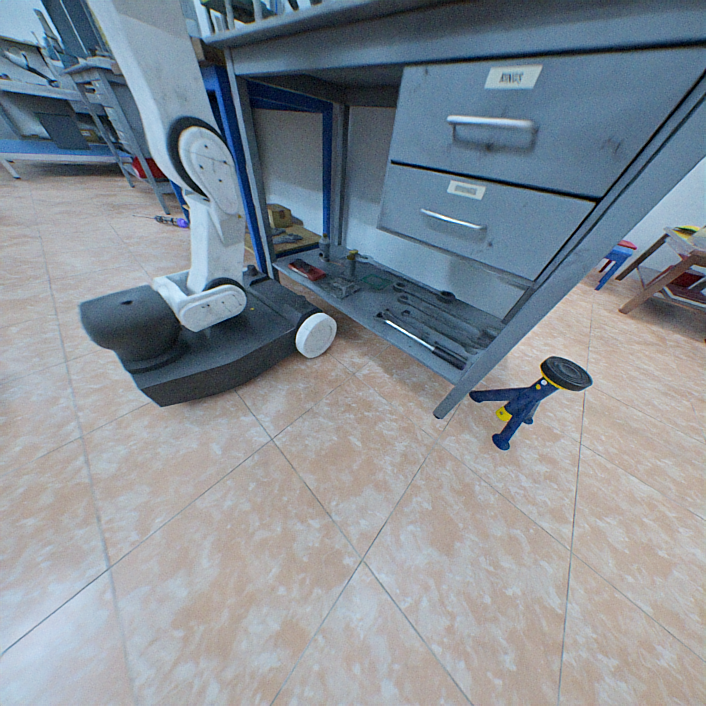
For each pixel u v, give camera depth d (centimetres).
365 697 36.5
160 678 35.9
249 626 40.5
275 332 75.5
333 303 87.3
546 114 29.0
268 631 40.3
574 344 117.4
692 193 164.6
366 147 99.4
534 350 110.0
